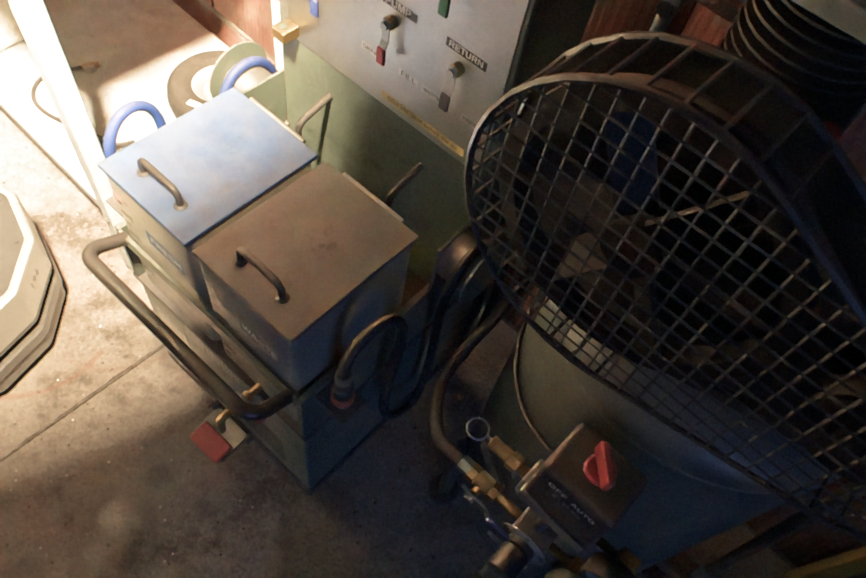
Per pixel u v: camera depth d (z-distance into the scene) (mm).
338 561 1442
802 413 524
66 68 1224
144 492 1462
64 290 1683
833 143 433
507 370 1007
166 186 919
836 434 504
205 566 1403
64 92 1252
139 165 946
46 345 1556
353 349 879
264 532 1452
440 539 1492
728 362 548
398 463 1568
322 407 1069
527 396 884
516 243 651
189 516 1449
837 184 449
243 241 927
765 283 536
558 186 577
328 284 909
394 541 1478
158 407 1562
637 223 530
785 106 443
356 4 934
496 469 1055
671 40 467
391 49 942
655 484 741
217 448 1384
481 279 1042
